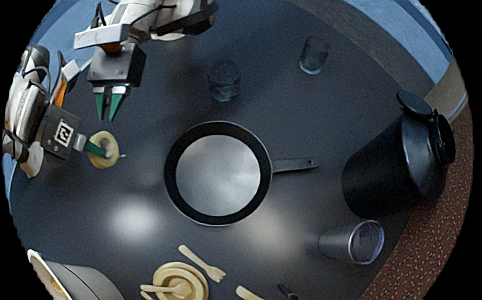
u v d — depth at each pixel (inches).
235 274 17.59
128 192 19.71
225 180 20.42
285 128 22.81
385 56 75.58
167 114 22.84
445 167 9.54
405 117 11.95
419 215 17.62
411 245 15.16
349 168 19.78
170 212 19.34
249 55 26.28
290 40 27.90
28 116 5.09
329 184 20.88
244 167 20.93
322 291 16.90
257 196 19.67
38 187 18.53
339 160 21.83
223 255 18.21
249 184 20.38
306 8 82.48
